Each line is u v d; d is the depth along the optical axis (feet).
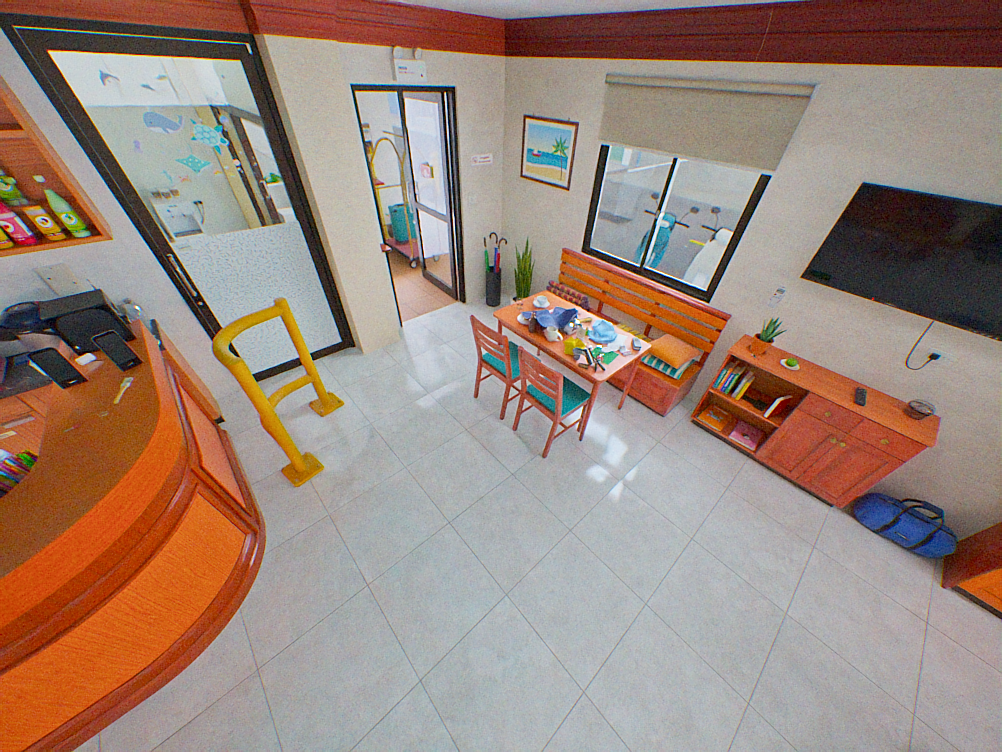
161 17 6.210
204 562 5.675
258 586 6.703
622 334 9.355
